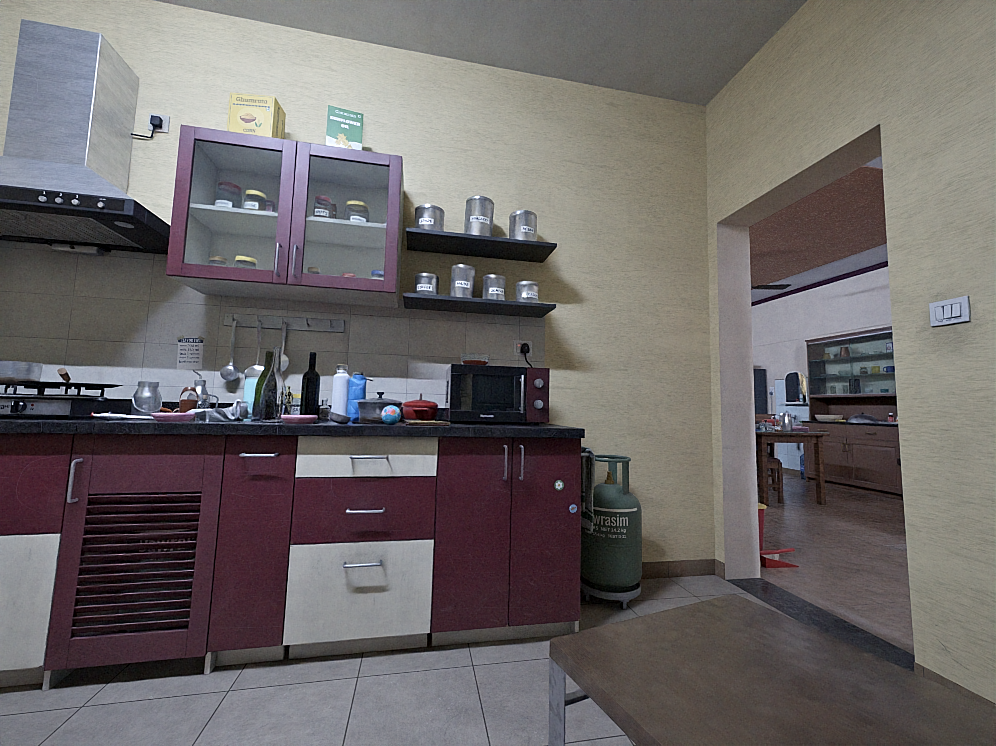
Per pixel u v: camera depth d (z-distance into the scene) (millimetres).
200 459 1514
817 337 6392
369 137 2310
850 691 782
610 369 2477
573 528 1768
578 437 1772
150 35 2132
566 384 2413
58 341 1937
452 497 1680
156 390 1782
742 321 2595
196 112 2143
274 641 1511
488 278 2203
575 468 1793
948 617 1423
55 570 1404
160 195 2076
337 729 1243
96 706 1320
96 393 1948
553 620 1718
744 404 2546
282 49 2257
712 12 2131
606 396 2456
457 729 1253
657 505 2460
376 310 2234
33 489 1410
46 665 1377
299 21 2239
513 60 2449
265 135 1991
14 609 1373
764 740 659
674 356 2569
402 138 2347
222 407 2028
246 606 1503
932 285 1505
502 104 2486
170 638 1450
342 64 2315
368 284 1926
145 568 1464
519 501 1732
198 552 1488
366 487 1618
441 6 2132
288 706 1332
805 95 2046
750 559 2462
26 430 1392
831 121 1908
